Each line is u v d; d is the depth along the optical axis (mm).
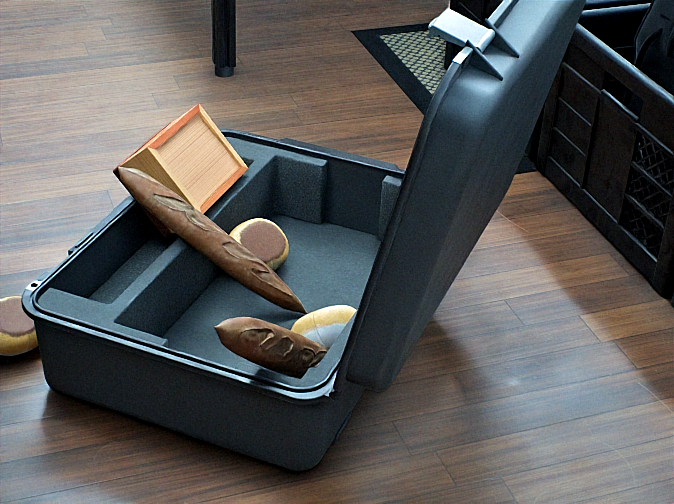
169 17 2636
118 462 1478
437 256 1216
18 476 1451
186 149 1708
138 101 2293
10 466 1464
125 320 1515
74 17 2616
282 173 1862
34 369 1619
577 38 1926
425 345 1699
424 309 1327
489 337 1720
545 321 1758
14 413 1544
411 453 1513
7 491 1429
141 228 1733
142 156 1655
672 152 1738
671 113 1718
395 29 2630
